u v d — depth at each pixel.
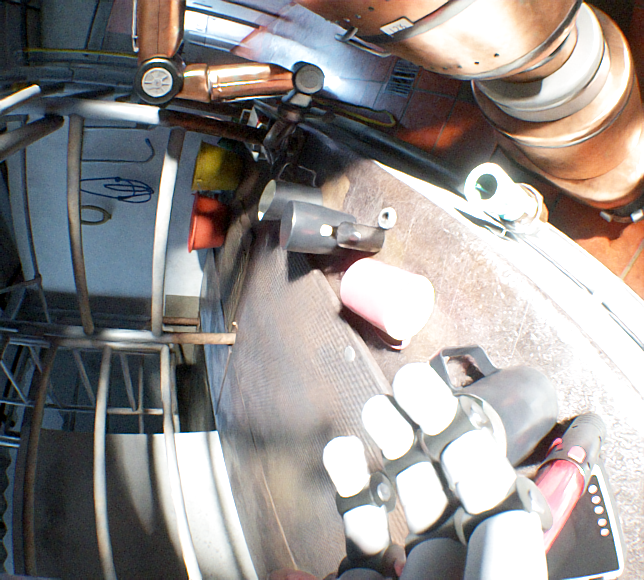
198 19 5.703
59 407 1.073
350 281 0.381
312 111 1.383
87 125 1.266
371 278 0.353
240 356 1.055
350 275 0.386
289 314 0.691
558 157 0.447
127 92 0.883
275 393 0.736
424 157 0.734
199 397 2.278
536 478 0.111
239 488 1.051
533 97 0.359
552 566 0.122
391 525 0.326
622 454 0.126
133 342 0.949
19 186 1.239
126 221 1.734
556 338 0.211
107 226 1.693
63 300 1.847
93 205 1.534
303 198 0.598
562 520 0.077
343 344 0.489
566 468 0.106
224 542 0.971
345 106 1.971
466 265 0.314
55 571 0.477
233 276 1.234
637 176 0.370
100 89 0.729
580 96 0.307
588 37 0.238
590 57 0.248
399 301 0.324
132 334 0.970
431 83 1.246
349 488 0.062
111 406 2.831
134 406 1.258
